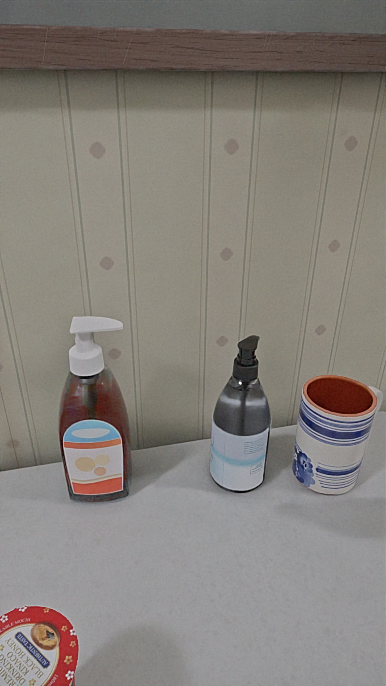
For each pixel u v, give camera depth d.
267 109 0.469
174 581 0.465
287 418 0.682
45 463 0.618
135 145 0.457
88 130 0.441
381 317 0.632
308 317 0.604
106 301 0.528
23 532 0.511
